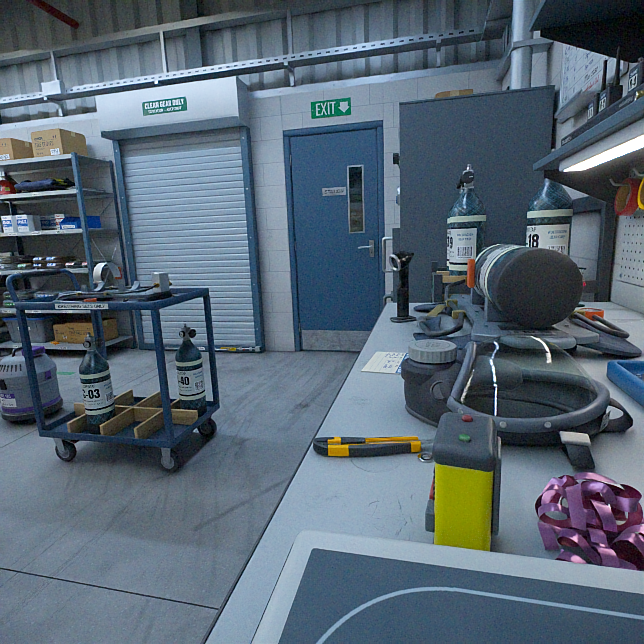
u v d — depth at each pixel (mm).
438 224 2136
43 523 1760
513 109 1959
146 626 1267
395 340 952
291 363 3841
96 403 2152
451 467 280
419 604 178
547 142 1953
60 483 2052
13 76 4515
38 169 4484
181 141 4049
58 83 3987
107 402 2186
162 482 2024
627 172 1218
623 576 195
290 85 3899
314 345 4191
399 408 584
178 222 4205
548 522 344
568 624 167
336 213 3882
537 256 732
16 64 4481
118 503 1874
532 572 200
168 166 4136
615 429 488
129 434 2177
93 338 2157
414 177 2119
